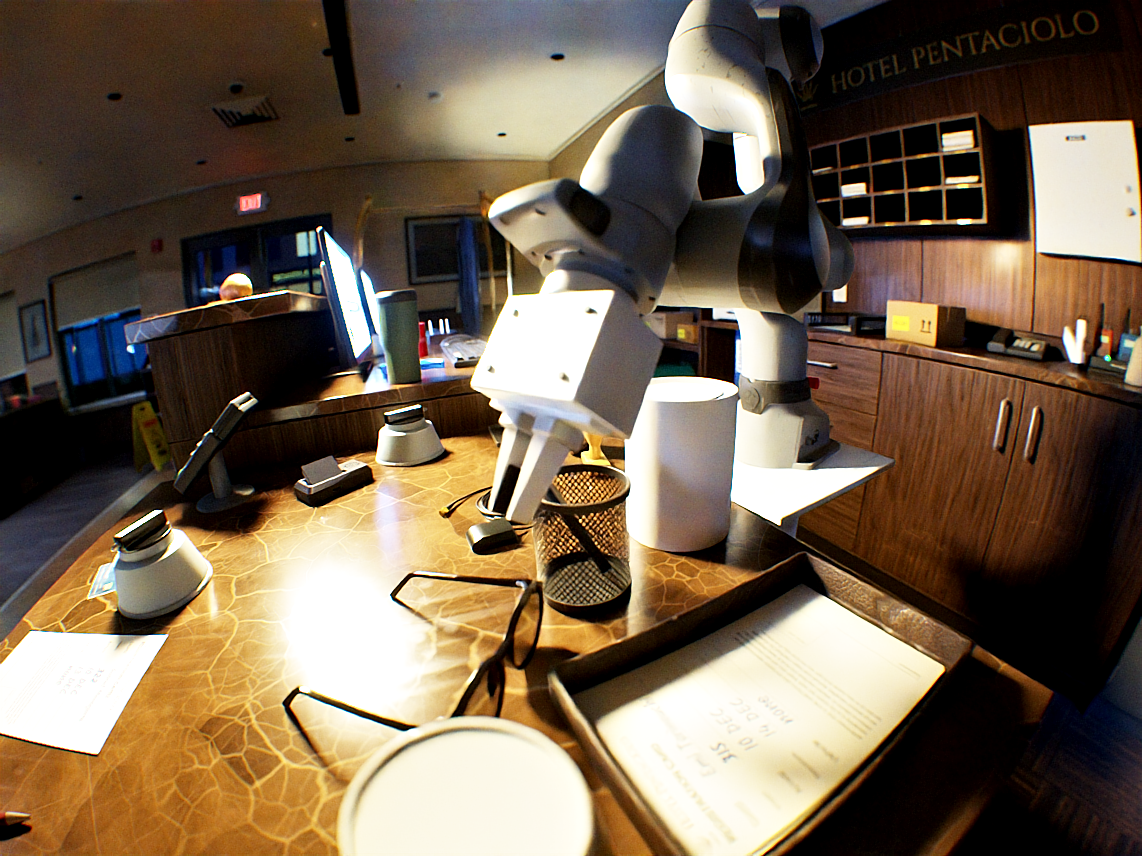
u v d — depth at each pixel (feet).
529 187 0.787
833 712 0.695
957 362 3.291
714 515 1.347
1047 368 2.578
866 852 0.422
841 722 0.668
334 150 11.591
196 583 1.106
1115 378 2.201
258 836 0.452
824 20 4.612
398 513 1.700
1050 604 2.482
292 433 2.356
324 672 0.875
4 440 6.205
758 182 1.882
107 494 7.929
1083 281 2.707
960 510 3.428
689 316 8.829
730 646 0.925
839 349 4.641
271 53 5.596
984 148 2.895
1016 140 2.928
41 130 3.857
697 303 1.219
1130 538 1.817
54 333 9.481
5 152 3.550
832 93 4.973
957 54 3.098
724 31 1.115
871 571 4.758
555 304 0.899
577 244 0.860
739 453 2.392
